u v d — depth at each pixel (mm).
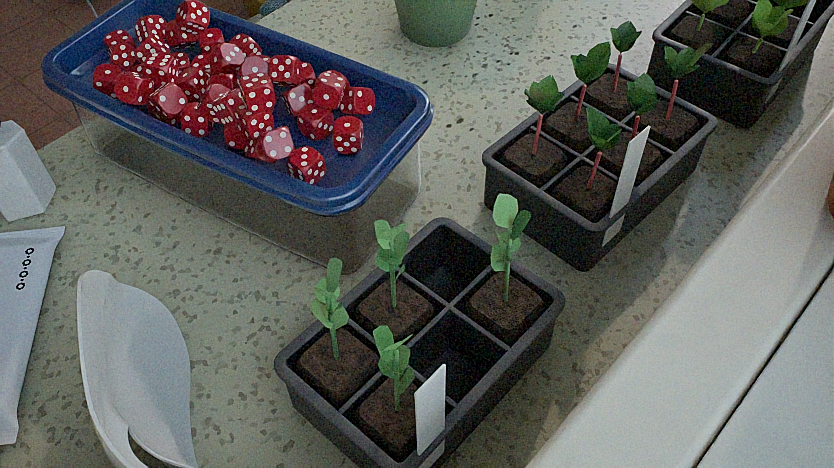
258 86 400
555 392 409
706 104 544
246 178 419
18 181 480
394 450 345
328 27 632
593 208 432
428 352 403
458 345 413
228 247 482
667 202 495
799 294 303
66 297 460
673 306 301
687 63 449
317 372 369
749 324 294
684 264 462
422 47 611
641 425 268
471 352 406
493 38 616
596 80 505
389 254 357
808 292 304
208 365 427
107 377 341
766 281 307
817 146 356
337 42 619
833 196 324
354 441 347
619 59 476
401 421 351
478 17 634
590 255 445
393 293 381
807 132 364
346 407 359
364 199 407
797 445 262
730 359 284
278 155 408
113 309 360
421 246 426
